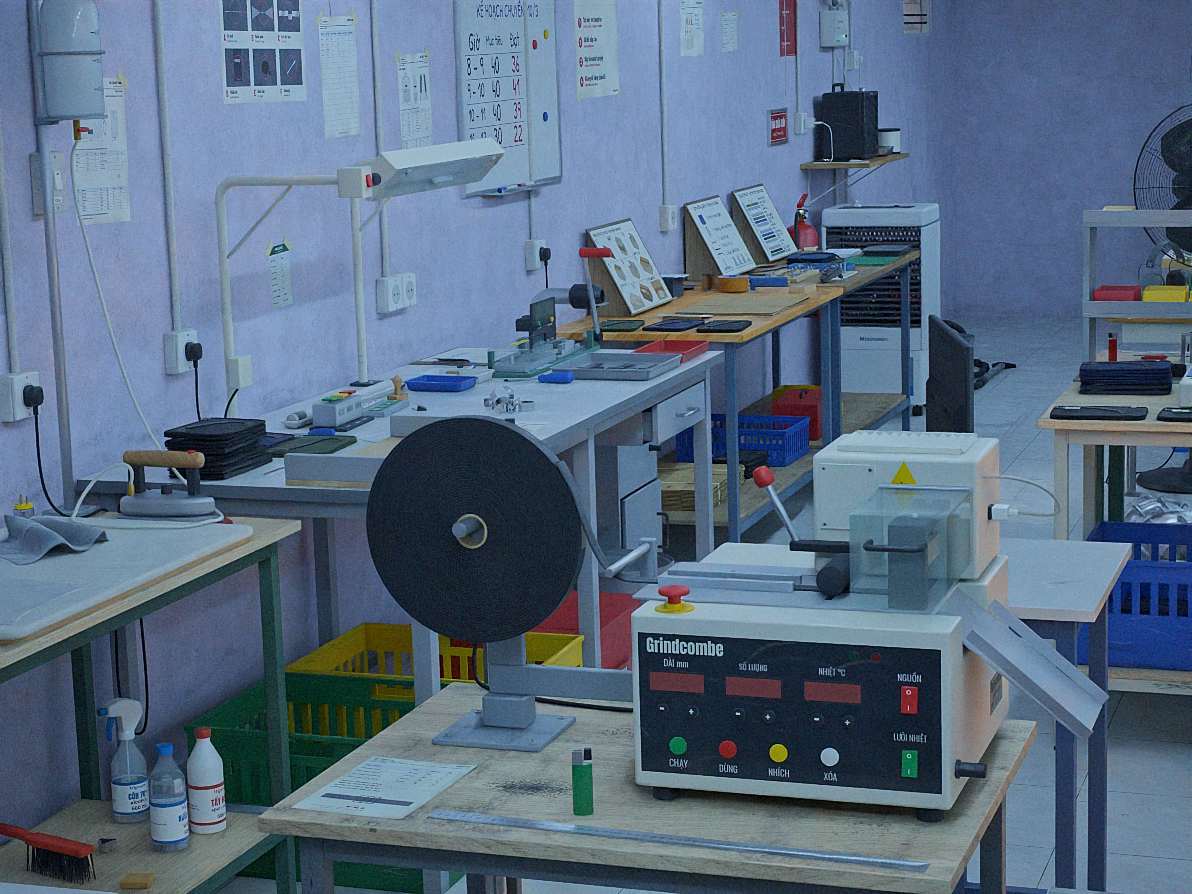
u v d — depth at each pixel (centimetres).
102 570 399.3
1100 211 585.9
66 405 456.8
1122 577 544.2
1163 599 578.5
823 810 273.0
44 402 462.1
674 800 278.2
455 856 273.1
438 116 642.9
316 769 474.5
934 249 1030.6
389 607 621.2
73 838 445.6
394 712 517.5
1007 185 1349.5
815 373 1054.6
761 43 953.4
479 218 673.0
